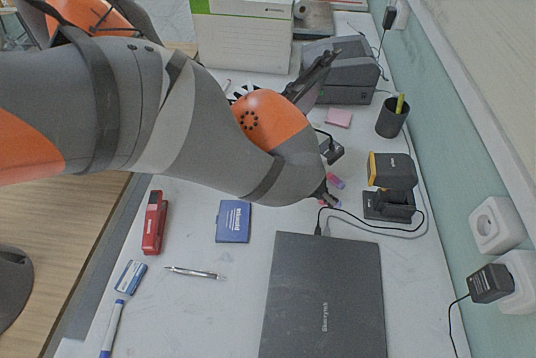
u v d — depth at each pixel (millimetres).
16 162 190
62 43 254
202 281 610
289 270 609
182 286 602
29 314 573
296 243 648
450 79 707
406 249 669
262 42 1003
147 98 244
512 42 503
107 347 515
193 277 615
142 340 537
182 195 743
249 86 905
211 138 296
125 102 231
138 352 524
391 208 676
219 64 1089
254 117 383
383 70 1133
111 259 1127
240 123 387
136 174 845
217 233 663
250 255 650
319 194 580
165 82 256
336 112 951
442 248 674
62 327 593
